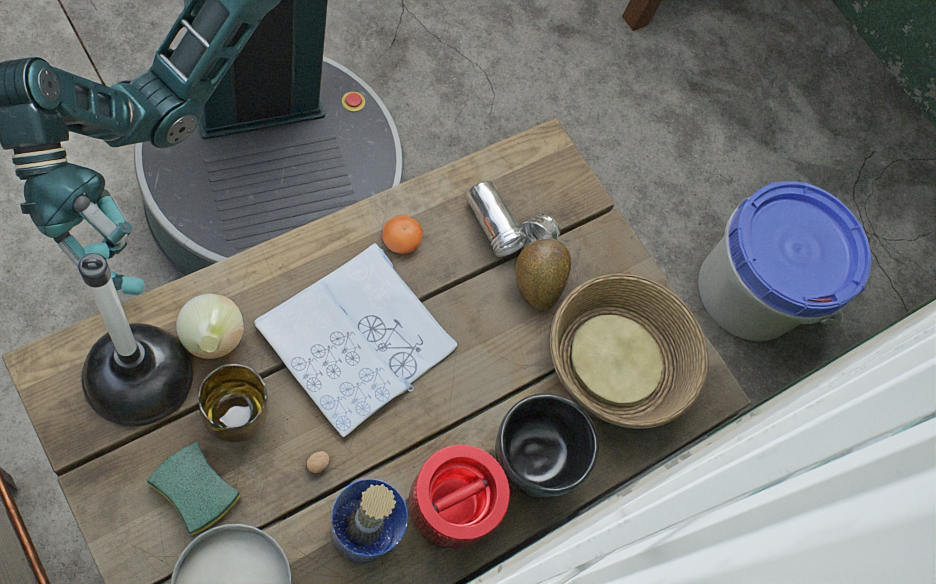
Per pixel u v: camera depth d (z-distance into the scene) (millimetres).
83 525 1080
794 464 323
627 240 1351
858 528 87
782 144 2457
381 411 1192
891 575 86
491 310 1272
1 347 1914
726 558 117
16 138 1089
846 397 489
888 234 2402
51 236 1132
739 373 2176
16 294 1962
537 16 2484
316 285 1223
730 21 2592
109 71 2203
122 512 1093
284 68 1783
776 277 2010
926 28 2464
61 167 1114
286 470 1143
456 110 2325
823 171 2445
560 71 2426
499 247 1266
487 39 2426
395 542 1074
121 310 960
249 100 1842
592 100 2408
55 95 1106
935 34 2449
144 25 2268
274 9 1622
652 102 2438
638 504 765
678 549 557
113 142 1282
